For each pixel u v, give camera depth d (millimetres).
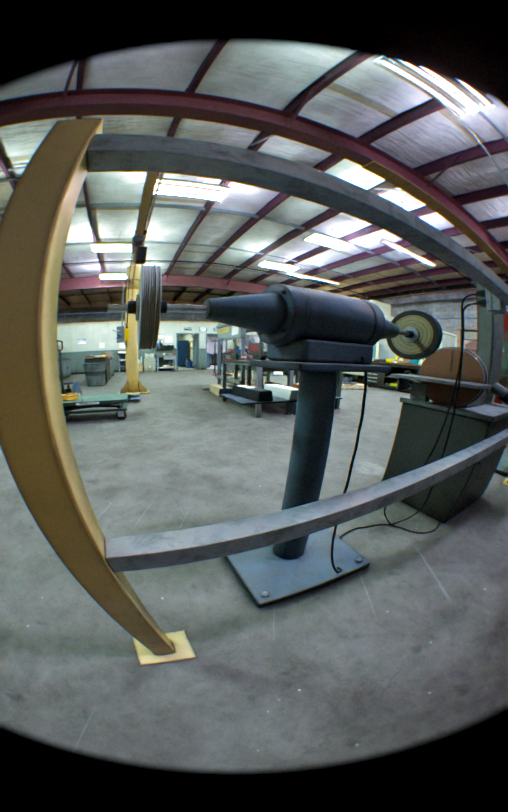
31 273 137
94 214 3922
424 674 193
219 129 1584
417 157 1609
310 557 758
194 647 393
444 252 306
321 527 337
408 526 911
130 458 1711
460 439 850
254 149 2020
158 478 1438
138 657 331
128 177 2698
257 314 481
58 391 204
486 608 354
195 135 1711
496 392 923
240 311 475
